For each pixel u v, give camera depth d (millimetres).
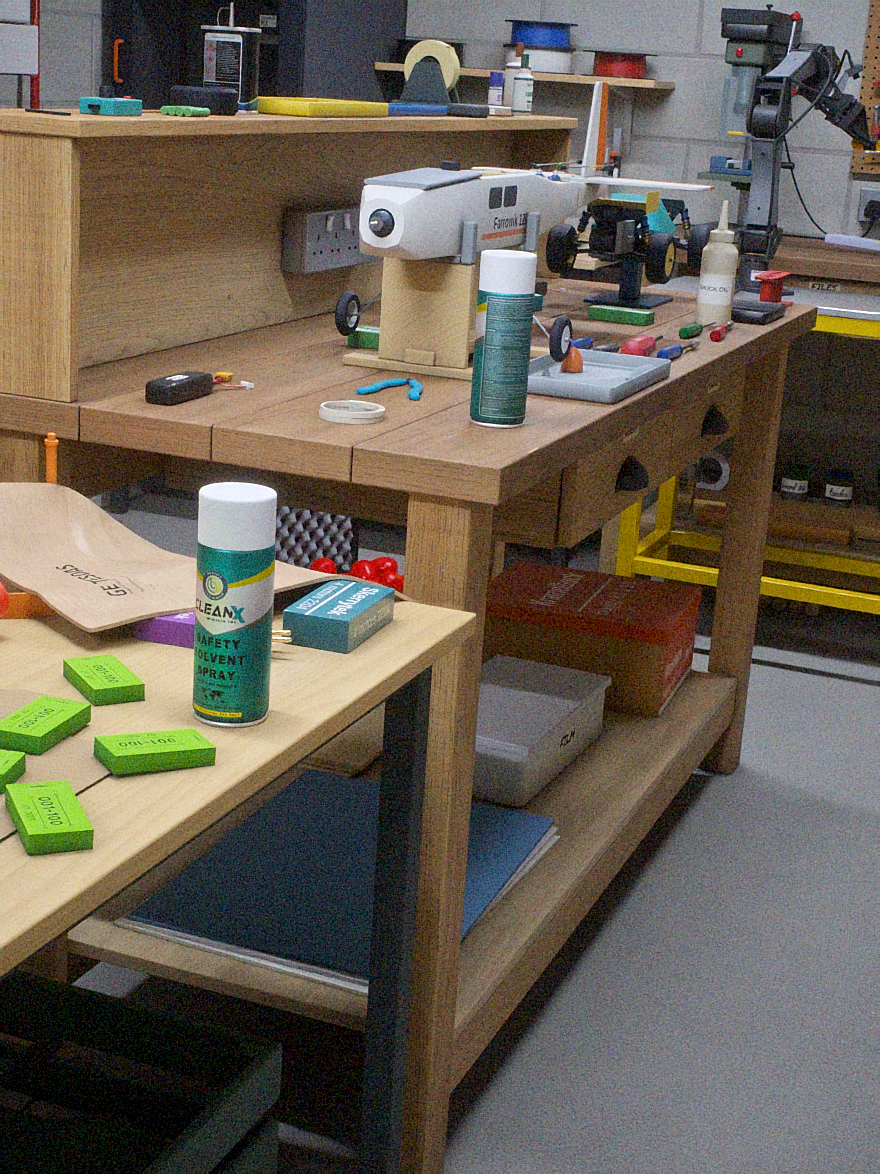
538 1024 2505
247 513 1377
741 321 2974
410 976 1858
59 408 1945
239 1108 1660
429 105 2889
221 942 2232
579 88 4977
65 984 1813
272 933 2251
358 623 1634
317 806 2644
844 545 4454
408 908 1818
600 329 2787
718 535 4437
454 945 2005
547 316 2898
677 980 2653
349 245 2704
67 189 1880
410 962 1851
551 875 2508
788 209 4839
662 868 3029
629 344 2457
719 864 3059
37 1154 1678
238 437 1870
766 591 4060
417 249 2107
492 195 2297
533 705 2868
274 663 1582
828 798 3377
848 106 4153
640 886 2956
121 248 2192
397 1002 1837
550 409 2090
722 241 2881
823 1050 2486
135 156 2188
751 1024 2542
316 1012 2126
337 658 1607
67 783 1253
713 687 3338
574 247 3037
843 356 4876
